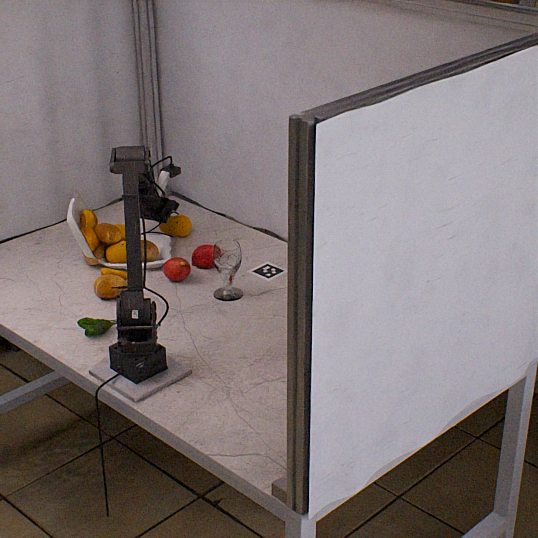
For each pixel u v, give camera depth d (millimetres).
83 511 2979
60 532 2904
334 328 1750
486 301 2111
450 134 1771
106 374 2322
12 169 2924
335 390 1820
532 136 1981
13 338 2564
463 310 2041
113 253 2778
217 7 2824
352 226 1674
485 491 3037
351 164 1615
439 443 3240
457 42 2299
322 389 1787
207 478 3102
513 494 2612
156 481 3093
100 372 2330
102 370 2337
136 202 2278
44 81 2886
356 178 1634
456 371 2114
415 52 2387
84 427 3340
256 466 2043
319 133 1526
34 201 3013
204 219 3101
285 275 2768
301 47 2642
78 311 2608
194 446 2103
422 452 3200
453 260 1927
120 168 2274
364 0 2374
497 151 1918
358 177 1635
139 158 2342
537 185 2059
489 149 1890
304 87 2687
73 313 2599
